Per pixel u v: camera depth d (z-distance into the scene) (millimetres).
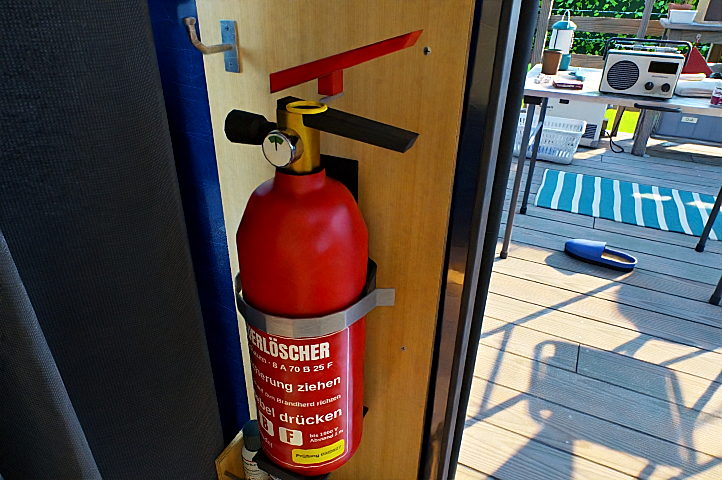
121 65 362
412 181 409
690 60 2878
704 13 2876
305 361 399
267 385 425
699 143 3039
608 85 1568
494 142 329
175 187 455
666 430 1255
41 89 340
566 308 1713
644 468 1156
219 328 650
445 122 375
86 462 364
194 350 530
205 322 659
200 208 557
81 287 423
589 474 1138
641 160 3159
